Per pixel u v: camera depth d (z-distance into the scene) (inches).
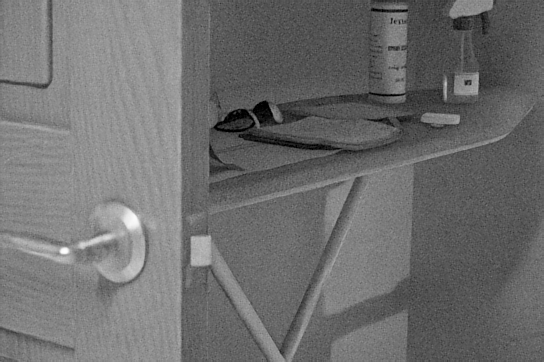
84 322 42.92
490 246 105.36
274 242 96.05
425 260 109.43
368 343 107.35
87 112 41.39
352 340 105.52
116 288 41.84
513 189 103.30
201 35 39.52
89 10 40.69
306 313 84.82
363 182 87.61
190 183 40.04
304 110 83.78
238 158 71.04
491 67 102.90
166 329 40.88
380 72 90.70
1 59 43.47
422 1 105.89
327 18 97.16
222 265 73.94
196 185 40.28
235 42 89.72
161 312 40.88
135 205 40.82
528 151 101.98
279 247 96.59
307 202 98.41
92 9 40.61
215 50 88.29
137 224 40.63
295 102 90.57
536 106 100.97
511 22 101.21
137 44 39.77
